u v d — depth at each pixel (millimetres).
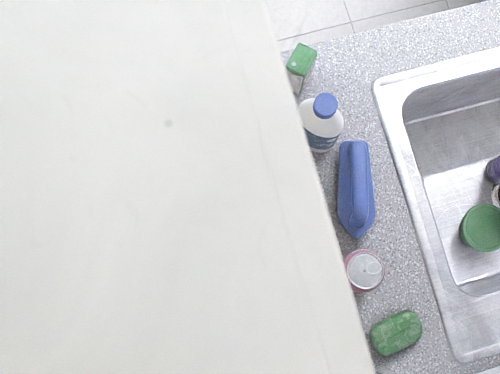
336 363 555
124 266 568
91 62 597
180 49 599
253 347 557
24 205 576
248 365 555
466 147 1342
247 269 567
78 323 560
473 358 1076
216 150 584
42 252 569
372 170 1130
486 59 1160
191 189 578
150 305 562
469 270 1302
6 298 563
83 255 569
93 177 580
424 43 1167
